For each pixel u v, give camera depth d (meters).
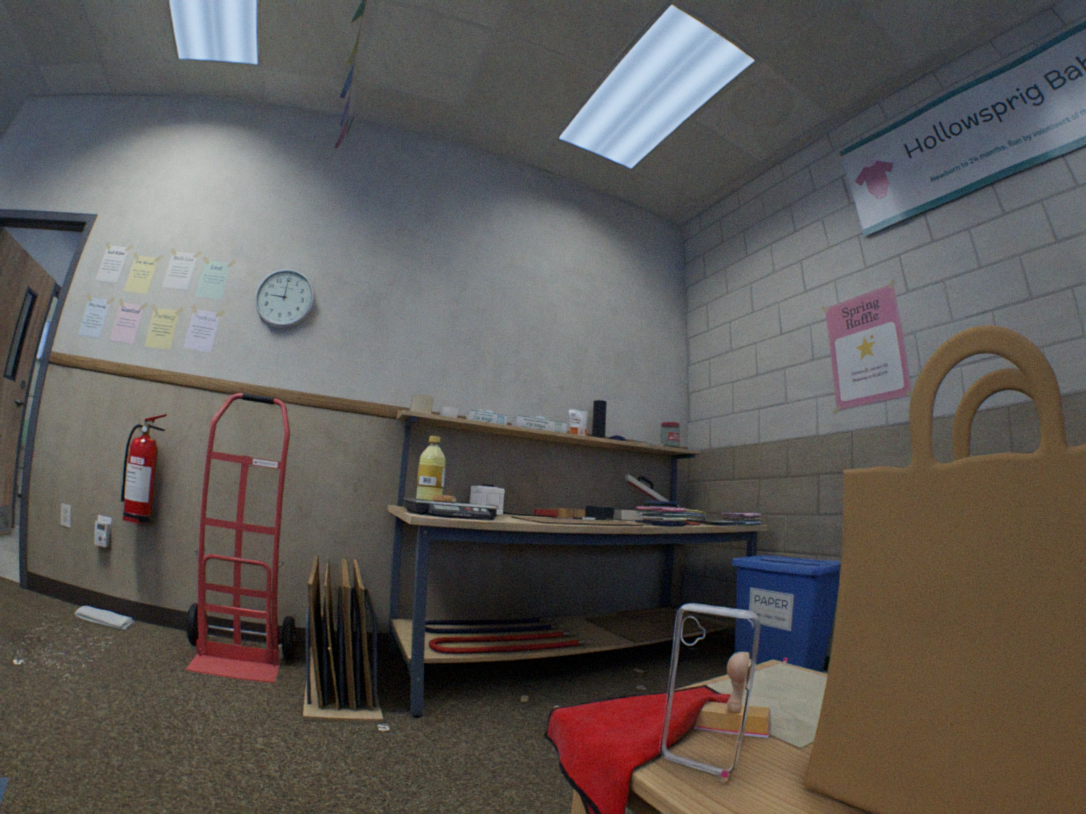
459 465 2.332
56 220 1.431
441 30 1.720
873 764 0.228
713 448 2.785
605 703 0.503
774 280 2.459
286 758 0.920
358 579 1.530
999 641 0.176
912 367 1.625
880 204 1.759
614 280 2.954
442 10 1.596
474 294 2.508
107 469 1.531
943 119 1.344
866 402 1.840
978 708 0.171
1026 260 1.080
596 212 2.990
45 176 1.373
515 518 1.941
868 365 1.846
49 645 0.883
